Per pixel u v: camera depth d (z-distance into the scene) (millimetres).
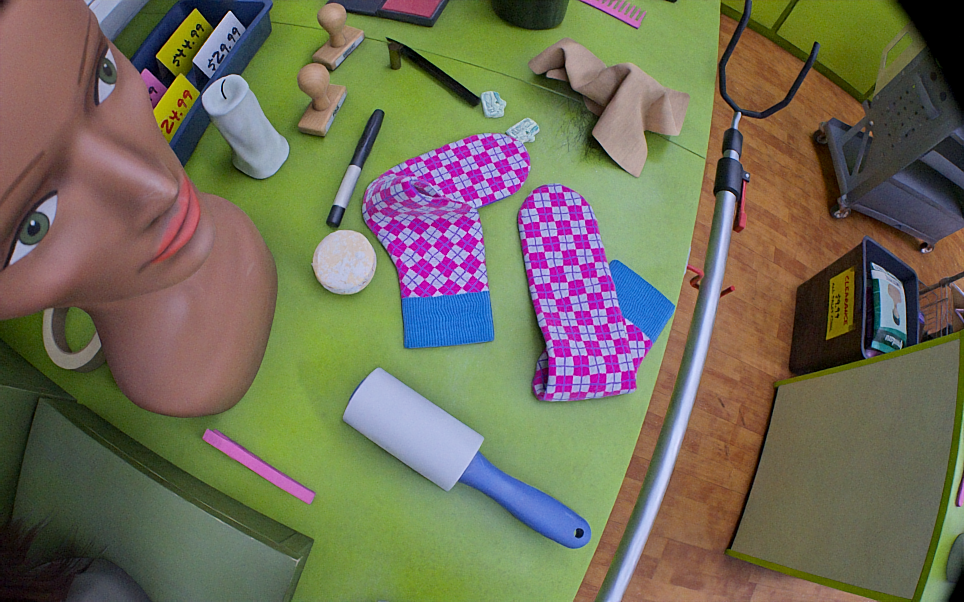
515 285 449
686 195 473
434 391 429
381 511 409
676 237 463
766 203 1484
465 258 446
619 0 534
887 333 978
